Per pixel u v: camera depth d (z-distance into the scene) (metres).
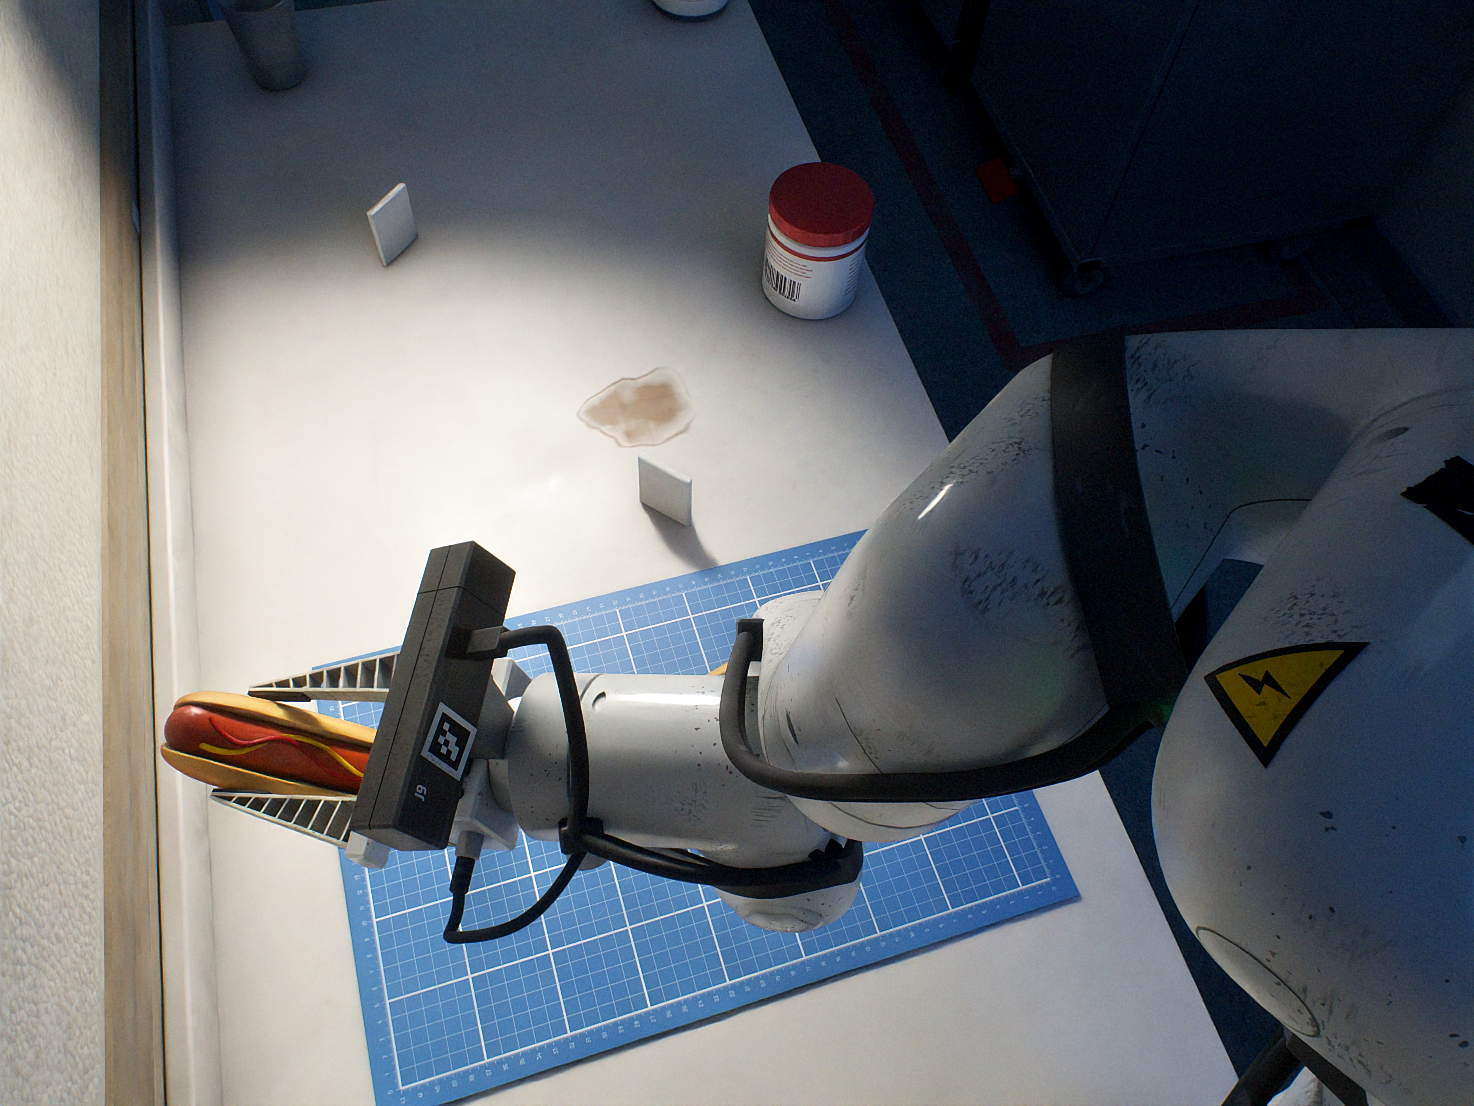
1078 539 0.296
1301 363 0.300
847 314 1.006
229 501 0.877
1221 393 0.317
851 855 0.493
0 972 0.489
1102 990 0.725
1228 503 0.327
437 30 1.177
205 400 0.924
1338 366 0.293
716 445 0.927
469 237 1.031
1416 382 0.275
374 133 1.094
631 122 1.120
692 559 0.871
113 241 0.855
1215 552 0.330
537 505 0.889
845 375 0.971
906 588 0.301
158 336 0.892
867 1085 0.690
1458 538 0.226
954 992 0.720
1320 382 0.296
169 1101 0.623
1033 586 0.295
